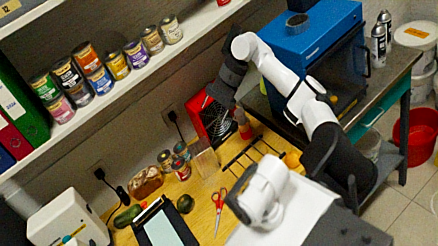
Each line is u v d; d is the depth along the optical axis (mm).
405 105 1655
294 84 972
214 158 1370
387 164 1860
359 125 1420
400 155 1869
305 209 622
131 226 1284
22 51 1110
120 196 1420
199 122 1406
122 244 1321
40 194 1302
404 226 1843
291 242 585
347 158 682
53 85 1042
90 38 1217
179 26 1206
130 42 1166
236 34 1004
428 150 2007
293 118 952
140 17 1295
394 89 1485
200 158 1341
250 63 1684
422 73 2257
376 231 541
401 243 1785
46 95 1033
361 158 702
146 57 1164
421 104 2410
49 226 1124
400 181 2007
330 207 604
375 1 2115
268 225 599
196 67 1508
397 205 1943
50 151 1277
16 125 969
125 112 1386
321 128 776
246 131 1460
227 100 1079
